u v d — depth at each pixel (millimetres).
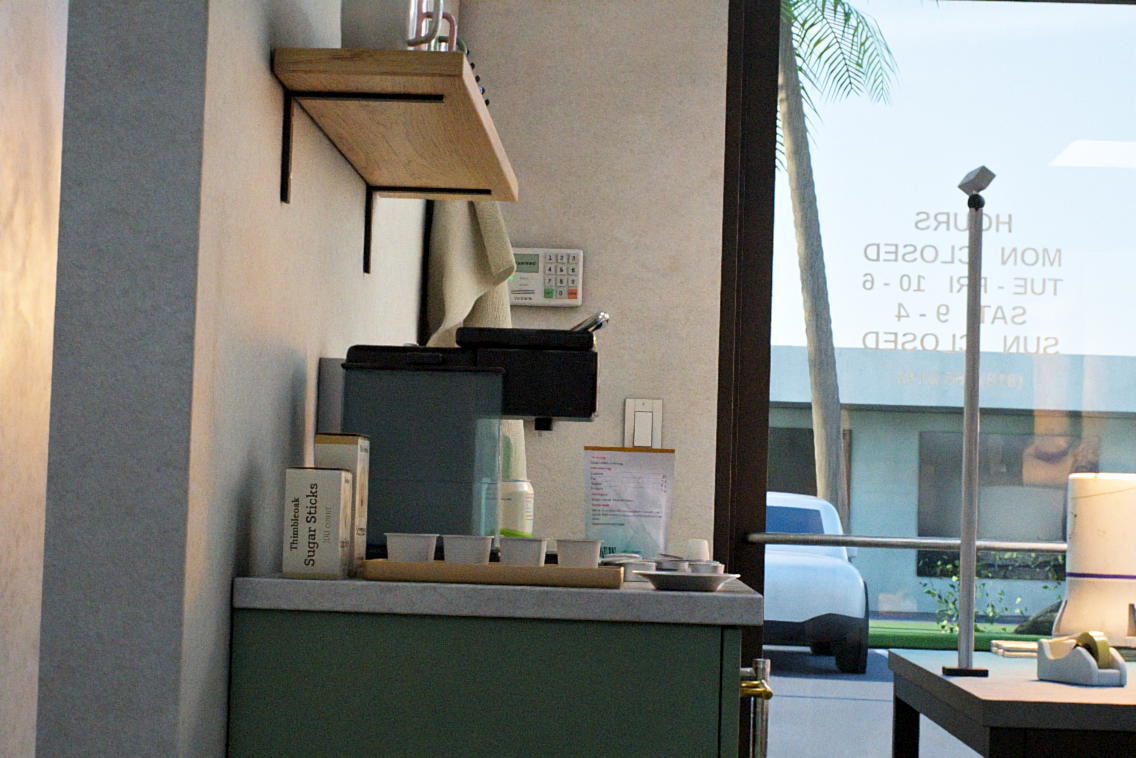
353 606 2478
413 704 2480
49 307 1033
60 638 2246
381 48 2664
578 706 2474
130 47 2275
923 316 4919
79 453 2255
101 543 2249
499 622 2481
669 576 2530
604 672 2475
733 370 4849
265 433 2673
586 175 4871
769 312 4912
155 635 2243
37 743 2241
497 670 2479
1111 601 4205
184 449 2251
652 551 3569
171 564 2246
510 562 2562
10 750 988
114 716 2240
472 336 2902
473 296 4356
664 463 3591
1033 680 3539
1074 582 4254
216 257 2352
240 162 2467
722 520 4832
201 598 2328
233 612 2492
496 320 4406
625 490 3570
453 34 2818
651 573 2537
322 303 3084
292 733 2482
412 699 2480
